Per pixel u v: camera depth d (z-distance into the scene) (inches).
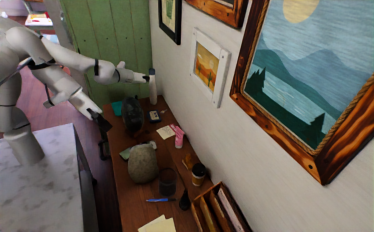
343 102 14.08
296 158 17.96
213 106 31.56
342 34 13.42
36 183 40.77
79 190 39.89
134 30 54.90
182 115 46.32
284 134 18.60
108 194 68.40
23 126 39.85
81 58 32.85
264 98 20.52
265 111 20.51
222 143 31.30
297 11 15.77
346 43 13.31
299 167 18.86
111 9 50.22
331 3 13.70
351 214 15.77
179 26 36.61
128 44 56.38
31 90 111.92
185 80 40.25
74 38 50.74
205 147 37.74
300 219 20.23
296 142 17.83
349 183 15.31
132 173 33.74
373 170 13.84
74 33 50.13
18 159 43.14
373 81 12.27
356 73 13.14
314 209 18.50
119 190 35.38
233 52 24.25
